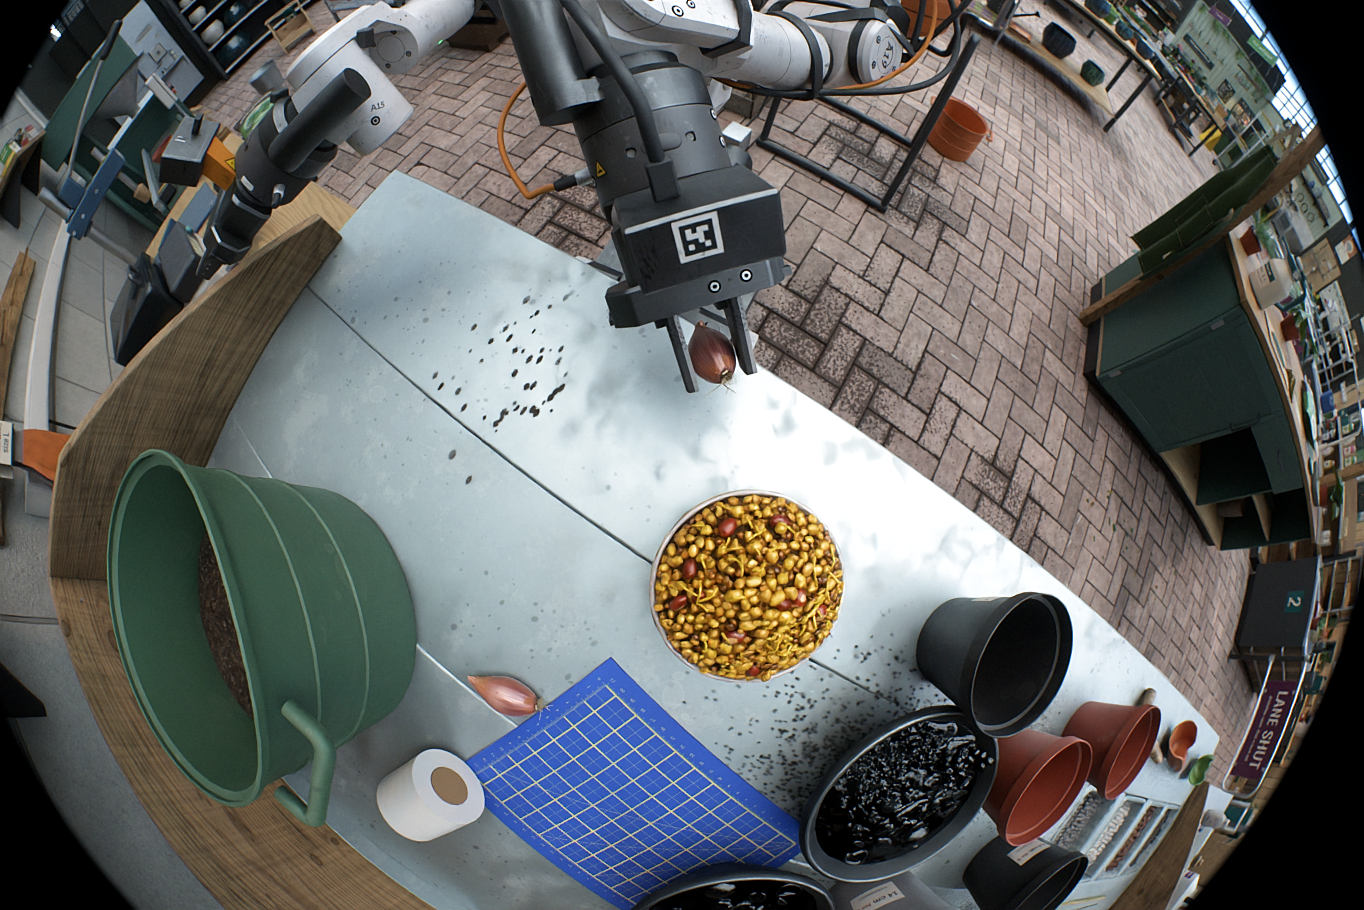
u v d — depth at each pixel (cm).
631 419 38.1
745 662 24.9
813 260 139.9
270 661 16.1
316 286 43.0
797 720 31.6
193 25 143.8
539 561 35.5
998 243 142.7
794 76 28.5
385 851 26.8
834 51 28.5
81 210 24.6
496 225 43.5
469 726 31.8
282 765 14.9
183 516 23.9
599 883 26.8
